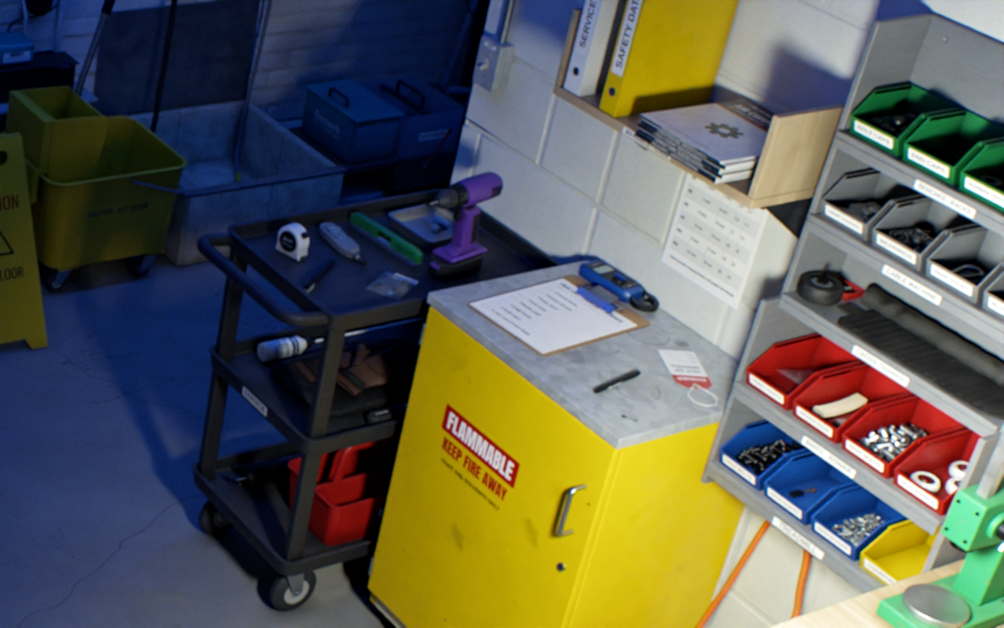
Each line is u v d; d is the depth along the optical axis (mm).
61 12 5598
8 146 4931
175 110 6059
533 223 4107
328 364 3801
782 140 3141
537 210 4087
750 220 3548
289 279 3832
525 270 4053
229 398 5007
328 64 6336
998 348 3107
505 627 3741
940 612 2897
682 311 3756
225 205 5598
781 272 3508
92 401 4924
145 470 4667
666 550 3619
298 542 4062
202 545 4416
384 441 4214
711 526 3656
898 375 3118
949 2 3079
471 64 6479
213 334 5301
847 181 3203
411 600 4020
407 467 3938
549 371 3517
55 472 4619
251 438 4845
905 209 3128
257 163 6169
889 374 3134
